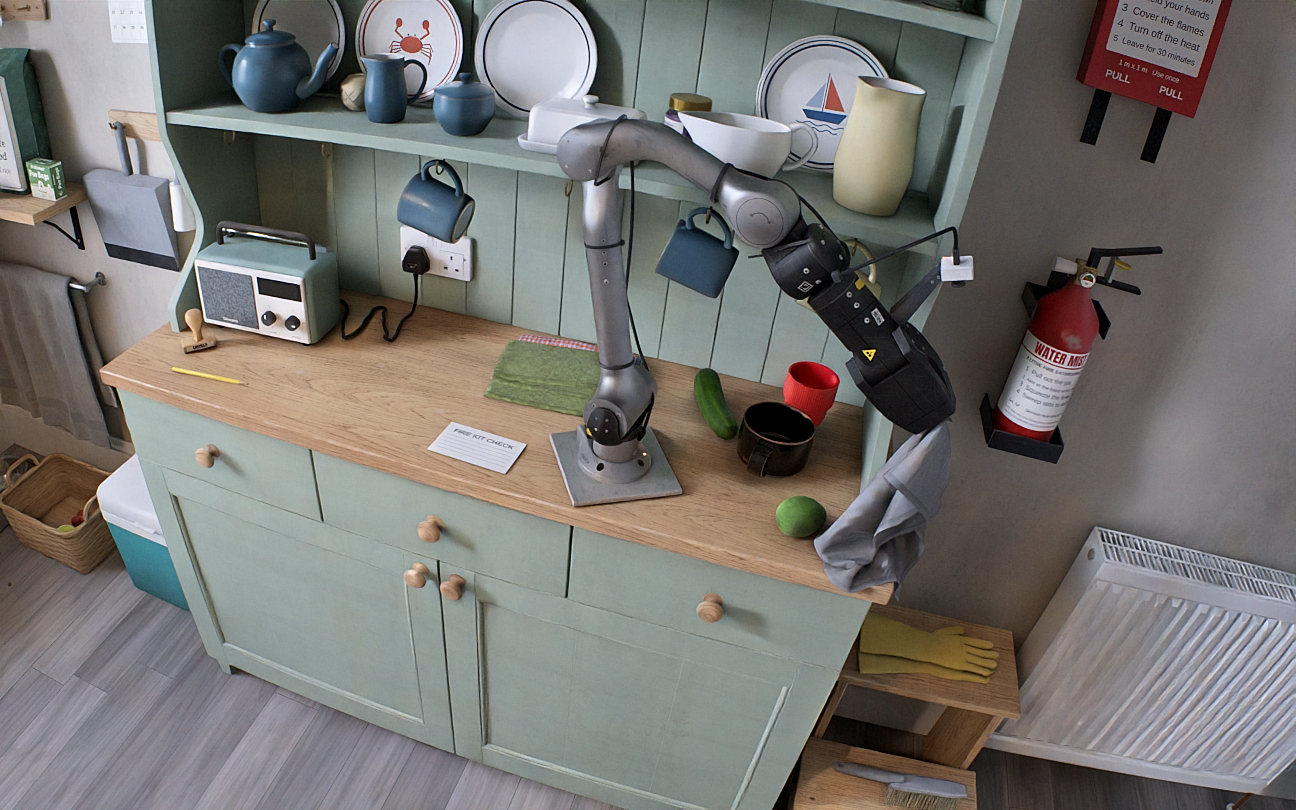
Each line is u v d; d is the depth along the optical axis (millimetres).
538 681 1358
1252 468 1240
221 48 1161
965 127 918
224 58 1180
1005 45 811
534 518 1129
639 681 1281
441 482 1121
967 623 1536
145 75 1428
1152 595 1301
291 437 1163
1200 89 930
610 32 1142
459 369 1337
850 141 979
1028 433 1213
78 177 1621
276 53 1114
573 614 1221
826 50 1064
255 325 1326
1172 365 1195
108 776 1459
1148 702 1428
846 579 1005
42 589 1836
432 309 1499
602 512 1083
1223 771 1481
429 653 1392
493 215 1363
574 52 1163
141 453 1336
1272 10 870
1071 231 1138
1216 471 1266
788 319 1320
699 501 1123
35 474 1992
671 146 873
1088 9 962
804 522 1040
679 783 1425
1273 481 1238
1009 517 1445
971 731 1488
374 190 1398
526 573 1198
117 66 1432
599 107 1085
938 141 1097
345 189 1412
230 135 1339
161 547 1732
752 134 991
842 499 1157
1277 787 1616
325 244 1325
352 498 1219
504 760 1535
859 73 1071
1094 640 1386
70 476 2086
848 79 1081
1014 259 1190
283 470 1234
